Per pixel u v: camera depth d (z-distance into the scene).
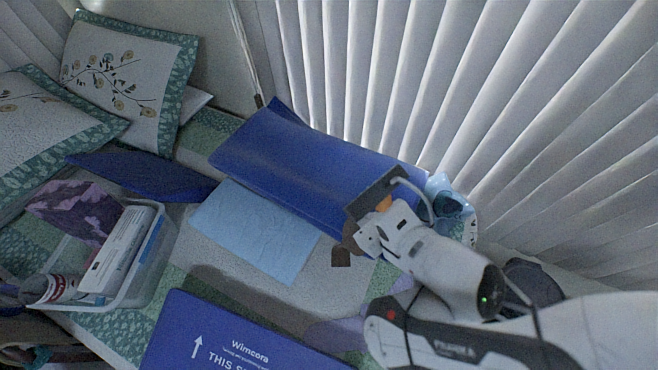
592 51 0.513
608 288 1.162
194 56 0.993
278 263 0.722
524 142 0.729
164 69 0.970
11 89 0.839
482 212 1.040
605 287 1.166
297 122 1.029
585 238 0.907
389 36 0.661
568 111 0.615
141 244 0.747
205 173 1.019
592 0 0.465
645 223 0.756
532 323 0.240
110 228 0.696
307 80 0.914
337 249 0.824
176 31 1.084
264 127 0.932
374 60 0.740
